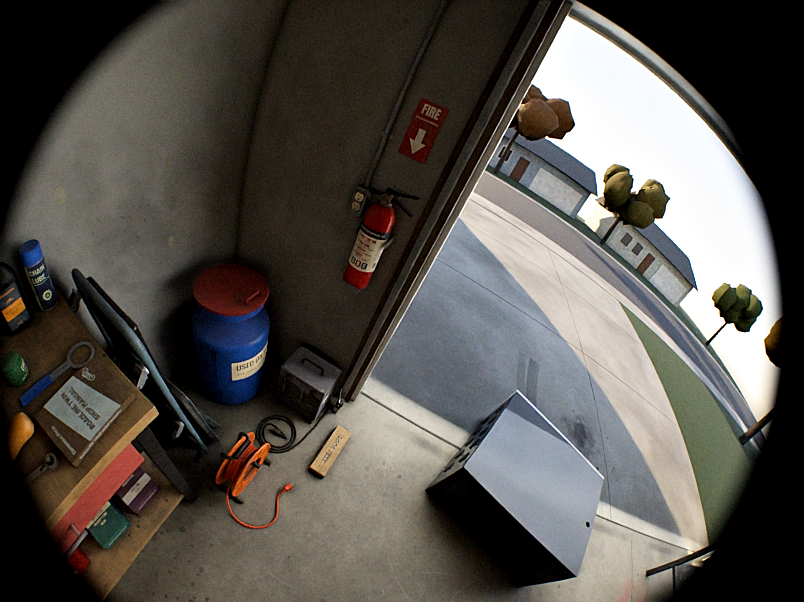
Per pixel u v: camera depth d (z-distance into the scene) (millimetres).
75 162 448
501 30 574
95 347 522
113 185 613
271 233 1288
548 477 1385
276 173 1110
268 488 1236
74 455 342
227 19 553
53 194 429
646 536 1676
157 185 778
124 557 616
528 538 1122
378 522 1309
